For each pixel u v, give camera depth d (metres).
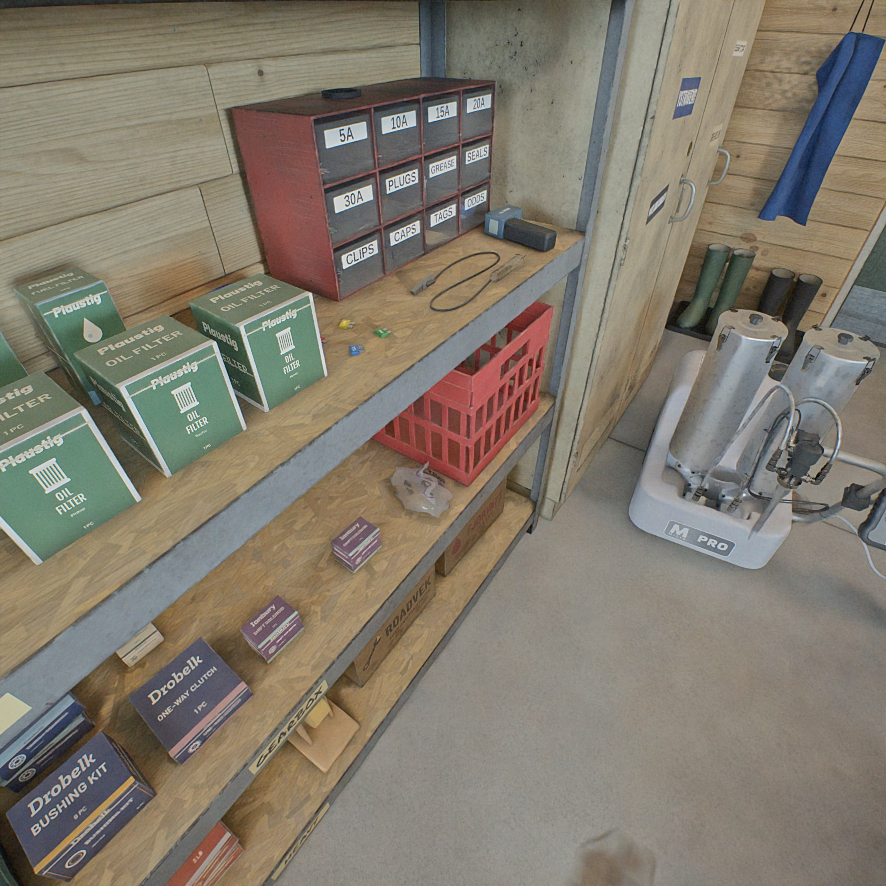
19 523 0.379
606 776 1.094
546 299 1.191
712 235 2.541
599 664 1.286
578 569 1.505
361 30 0.819
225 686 0.695
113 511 0.441
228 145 0.711
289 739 1.033
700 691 1.229
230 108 0.693
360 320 0.717
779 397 1.230
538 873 0.968
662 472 1.553
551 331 1.234
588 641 1.333
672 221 1.282
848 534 1.588
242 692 0.695
